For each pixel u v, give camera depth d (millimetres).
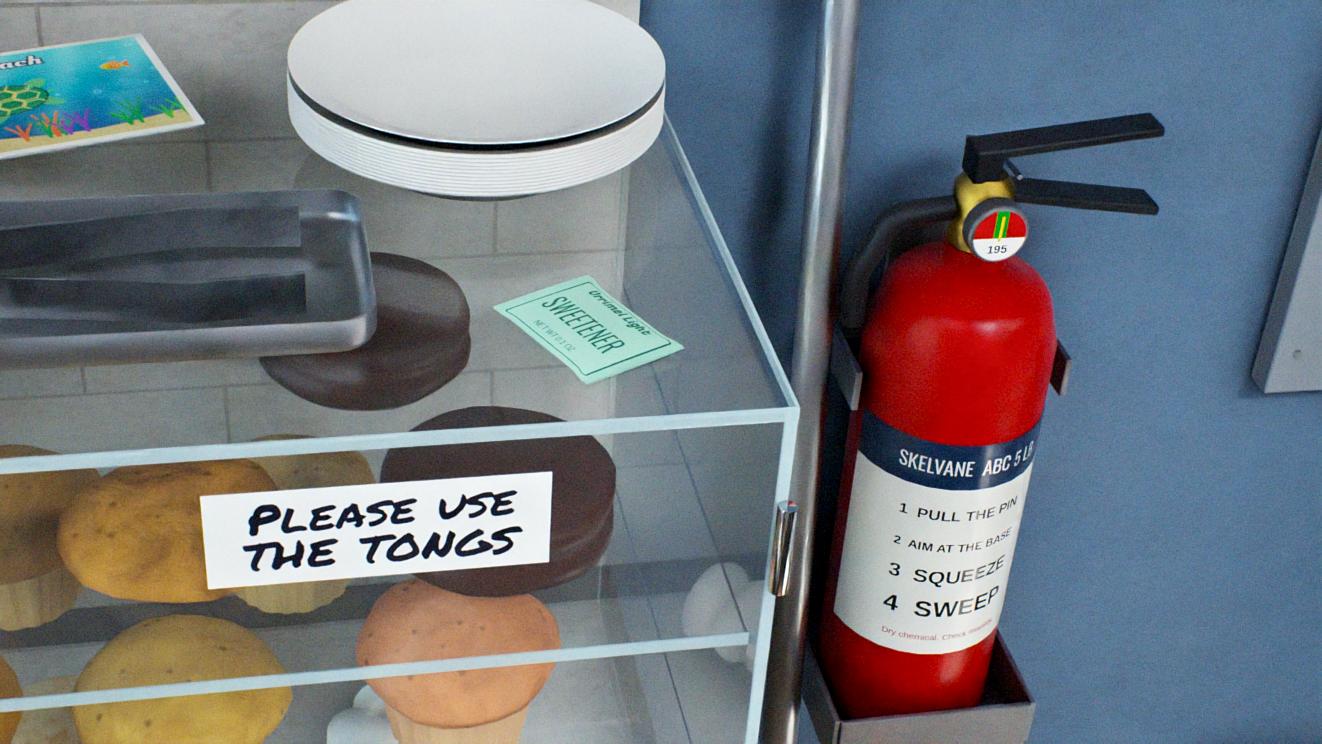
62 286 672
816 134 990
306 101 765
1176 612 1318
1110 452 1222
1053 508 1239
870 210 1081
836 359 1066
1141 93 1075
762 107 1030
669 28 993
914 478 1045
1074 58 1053
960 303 1001
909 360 1012
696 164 1042
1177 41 1060
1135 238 1131
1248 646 1353
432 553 664
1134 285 1150
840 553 1116
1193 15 1053
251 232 727
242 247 735
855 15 959
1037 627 1298
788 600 1118
